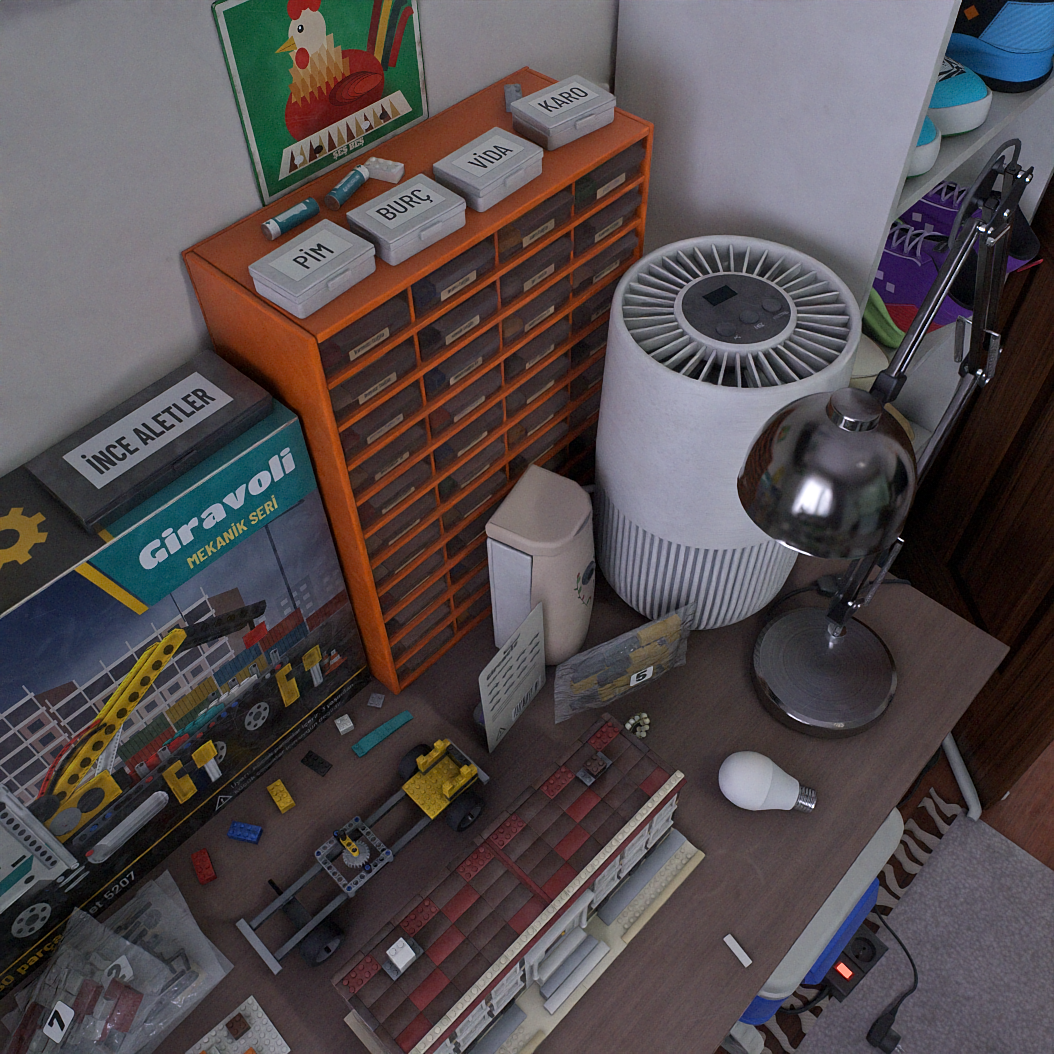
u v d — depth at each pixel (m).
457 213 0.783
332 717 1.109
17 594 0.694
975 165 1.389
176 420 0.769
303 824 1.032
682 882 0.986
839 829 1.022
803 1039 1.553
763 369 0.883
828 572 1.224
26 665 0.727
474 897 0.839
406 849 1.015
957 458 1.724
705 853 1.008
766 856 1.005
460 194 0.810
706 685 1.128
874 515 0.658
